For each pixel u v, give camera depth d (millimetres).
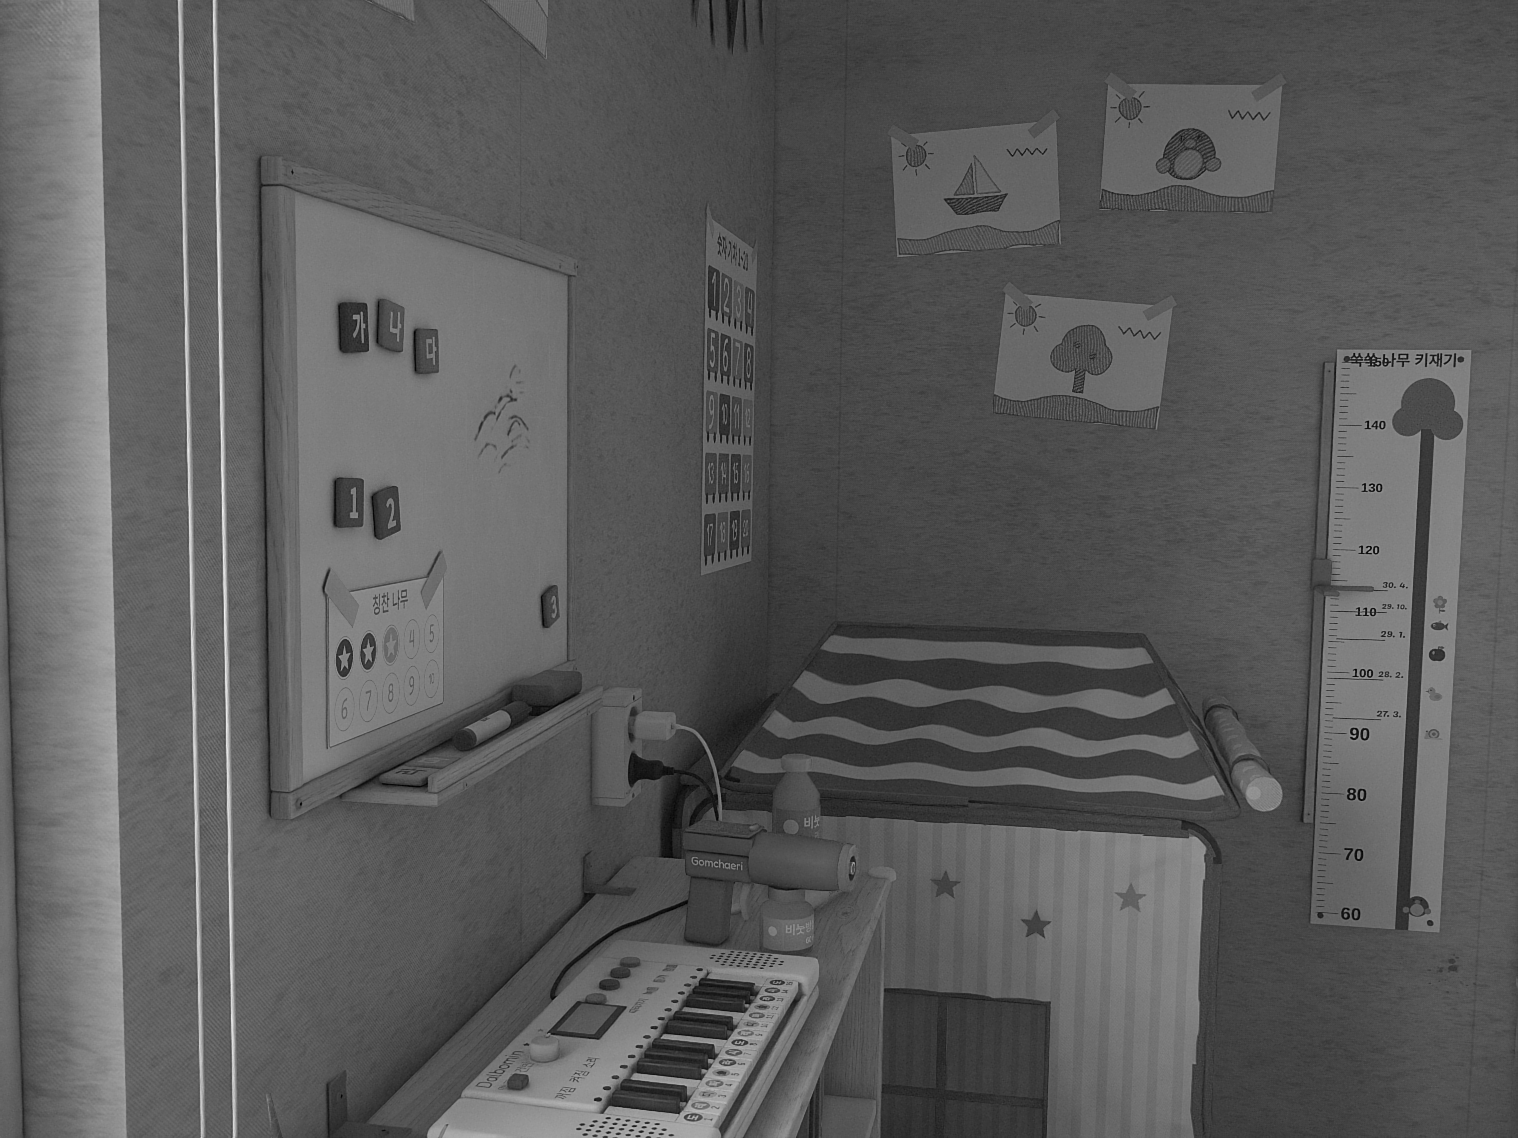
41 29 814
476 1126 1033
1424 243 2454
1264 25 2472
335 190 1036
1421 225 2453
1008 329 2589
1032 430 2597
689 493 2116
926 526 2646
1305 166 2479
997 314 2592
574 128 1581
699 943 1530
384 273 1125
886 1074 2713
